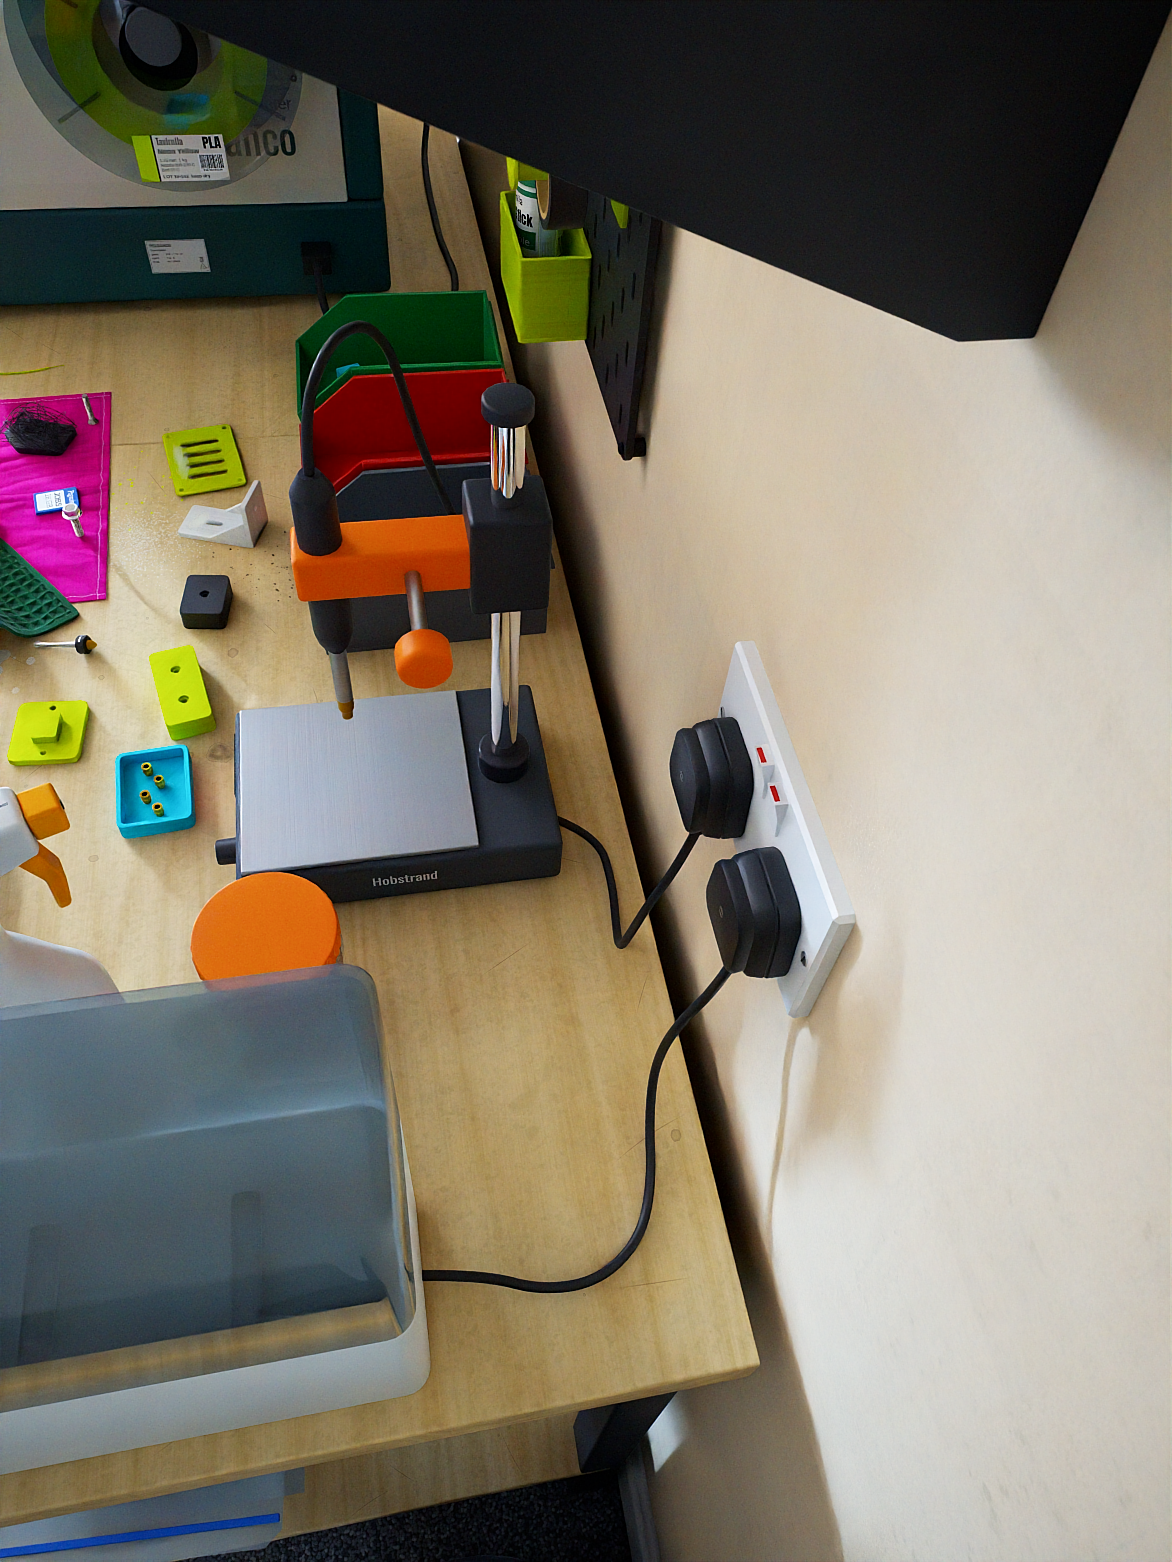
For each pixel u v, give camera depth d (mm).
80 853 698
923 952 371
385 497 837
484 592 566
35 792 458
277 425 962
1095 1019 280
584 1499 1192
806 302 408
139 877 691
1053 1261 312
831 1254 494
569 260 685
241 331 1040
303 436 497
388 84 203
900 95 222
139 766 737
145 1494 516
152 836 709
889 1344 438
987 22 214
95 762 740
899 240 246
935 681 343
